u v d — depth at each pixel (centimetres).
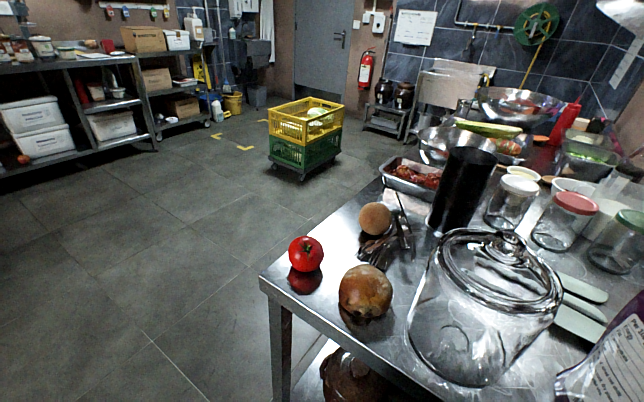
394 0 332.5
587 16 251.8
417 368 44.9
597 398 35.7
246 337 138.1
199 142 318.7
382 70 369.4
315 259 57.0
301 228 207.8
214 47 353.3
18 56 194.1
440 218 70.7
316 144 267.6
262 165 283.5
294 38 427.7
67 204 213.4
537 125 145.4
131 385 118.2
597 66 261.1
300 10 404.3
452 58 323.0
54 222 196.3
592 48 258.2
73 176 245.4
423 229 73.8
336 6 373.4
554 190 86.8
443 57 327.6
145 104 266.3
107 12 275.0
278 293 56.4
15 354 125.2
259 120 389.1
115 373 121.5
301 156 245.5
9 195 217.9
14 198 215.3
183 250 182.5
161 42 286.9
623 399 33.0
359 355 49.2
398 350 47.0
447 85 296.1
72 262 168.9
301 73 447.4
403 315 52.5
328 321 50.6
